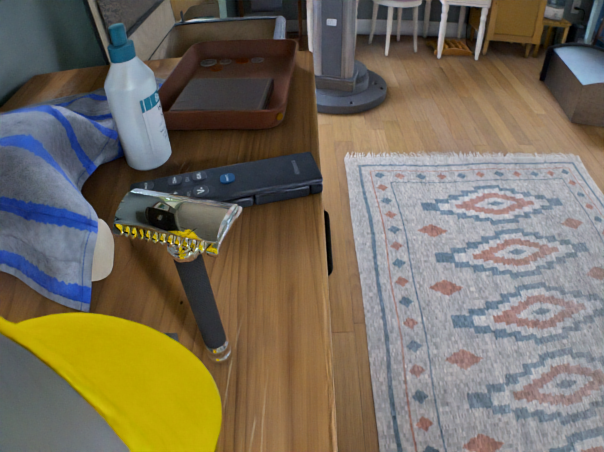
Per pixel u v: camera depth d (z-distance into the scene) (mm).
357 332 1265
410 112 2206
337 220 1620
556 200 1674
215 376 270
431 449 987
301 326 298
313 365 276
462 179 1781
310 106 525
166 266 340
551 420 1010
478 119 2160
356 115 2185
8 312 303
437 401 1085
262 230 369
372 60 2713
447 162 1870
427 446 994
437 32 3064
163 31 1068
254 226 372
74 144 380
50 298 311
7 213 311
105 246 319
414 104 2271
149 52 971
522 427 1006
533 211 1626
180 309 309
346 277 1421
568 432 978
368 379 1151
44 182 306
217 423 95
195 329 297
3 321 56
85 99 546
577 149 1967
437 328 1257
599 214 1604
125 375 76
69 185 333
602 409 1013
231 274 334
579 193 1705
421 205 1664
